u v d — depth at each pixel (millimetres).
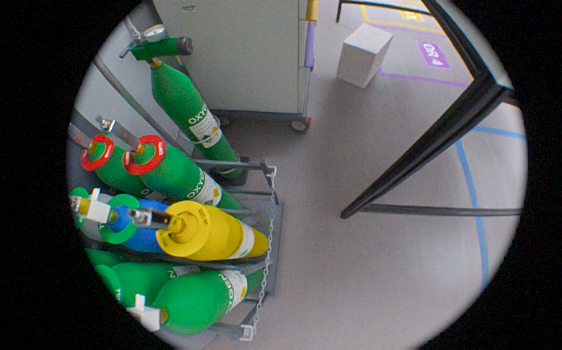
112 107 505
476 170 1045
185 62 725
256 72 761
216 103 945
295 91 841
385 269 830
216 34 616
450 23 245
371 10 1875
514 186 994
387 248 871
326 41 1579
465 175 1031
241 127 1176
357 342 698
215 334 689
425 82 1368
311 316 750
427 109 1247
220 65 736
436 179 1022
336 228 914
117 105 522
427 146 303
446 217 928
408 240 884
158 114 711
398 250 865
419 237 889
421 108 1250
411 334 698
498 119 1227
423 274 814
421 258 846
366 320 738
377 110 1236
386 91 1315
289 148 1110
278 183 1015
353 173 1040
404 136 1147
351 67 1232
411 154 362
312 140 1134
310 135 1149
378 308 758
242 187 1005
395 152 1098
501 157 1085
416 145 337
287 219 933
